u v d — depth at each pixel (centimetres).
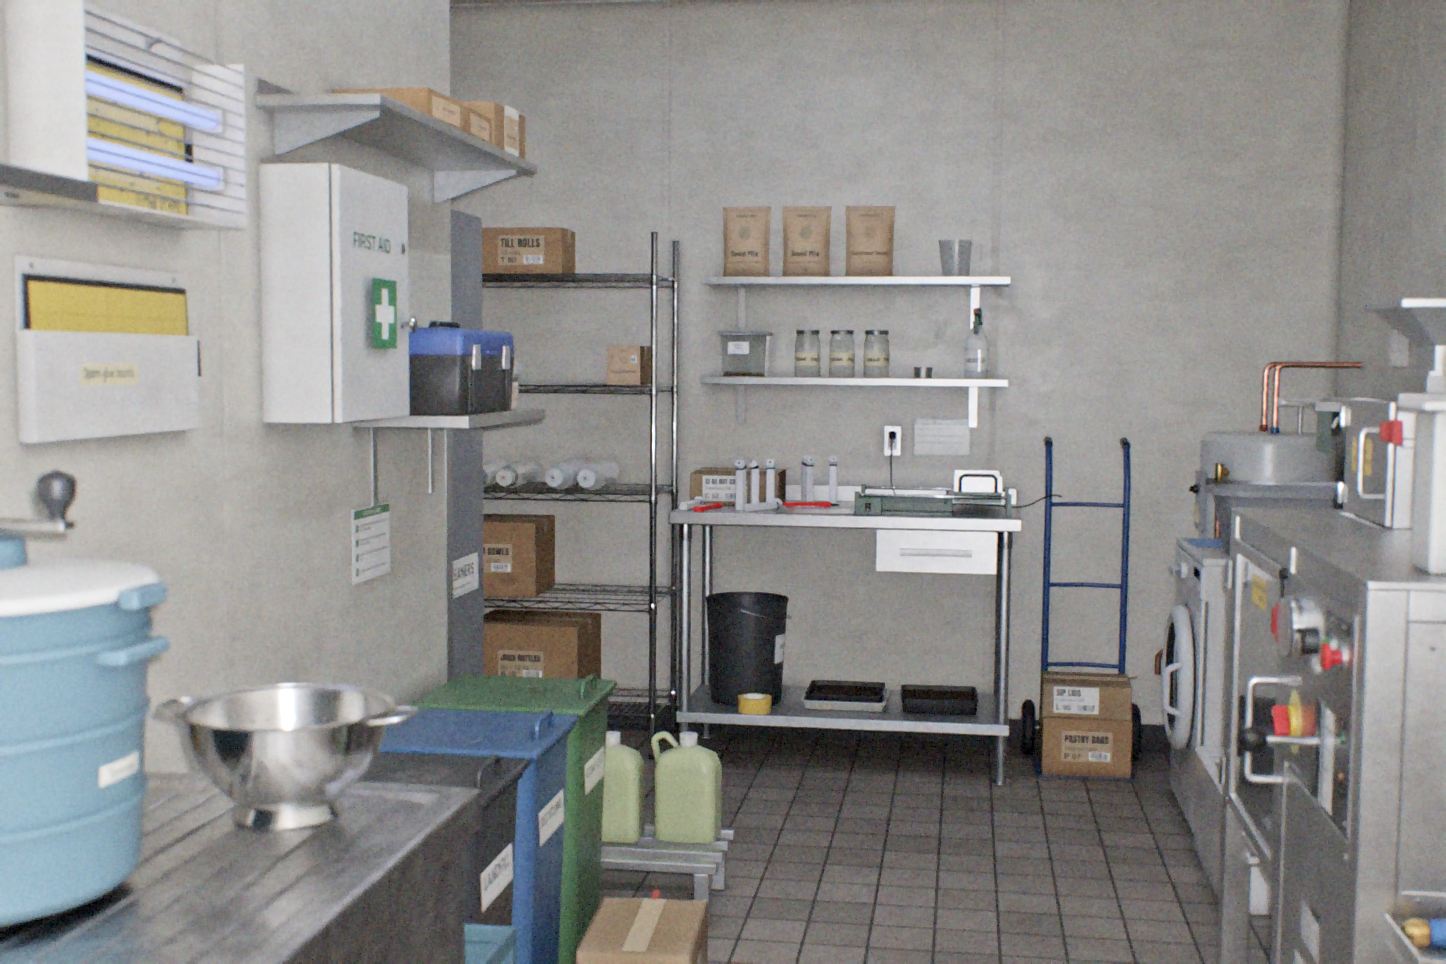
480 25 612.8
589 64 607.6
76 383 226.8
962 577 601.6
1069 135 583.4
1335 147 570.0
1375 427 267.4
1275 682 255.7
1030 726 579.3
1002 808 517.9
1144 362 585.6
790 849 472.6
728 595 596.4
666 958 333.4
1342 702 212.7
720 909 420.4
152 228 251.9
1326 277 573.9
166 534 258.3
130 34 243.4
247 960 138.5
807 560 609.8
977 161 589.0
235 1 278.7
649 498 571.1
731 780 550.0
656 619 620.5
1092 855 469.0
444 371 334.7
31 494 220.7
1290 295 576.2
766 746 599.0
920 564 544.5
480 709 364.5
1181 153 578.0
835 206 598.0
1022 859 464.7
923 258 594.6
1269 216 575.2
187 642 266.0
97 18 234.2
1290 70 570.3
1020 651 600.5
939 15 587.0
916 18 588.3
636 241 610.2
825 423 604.8
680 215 606.9
